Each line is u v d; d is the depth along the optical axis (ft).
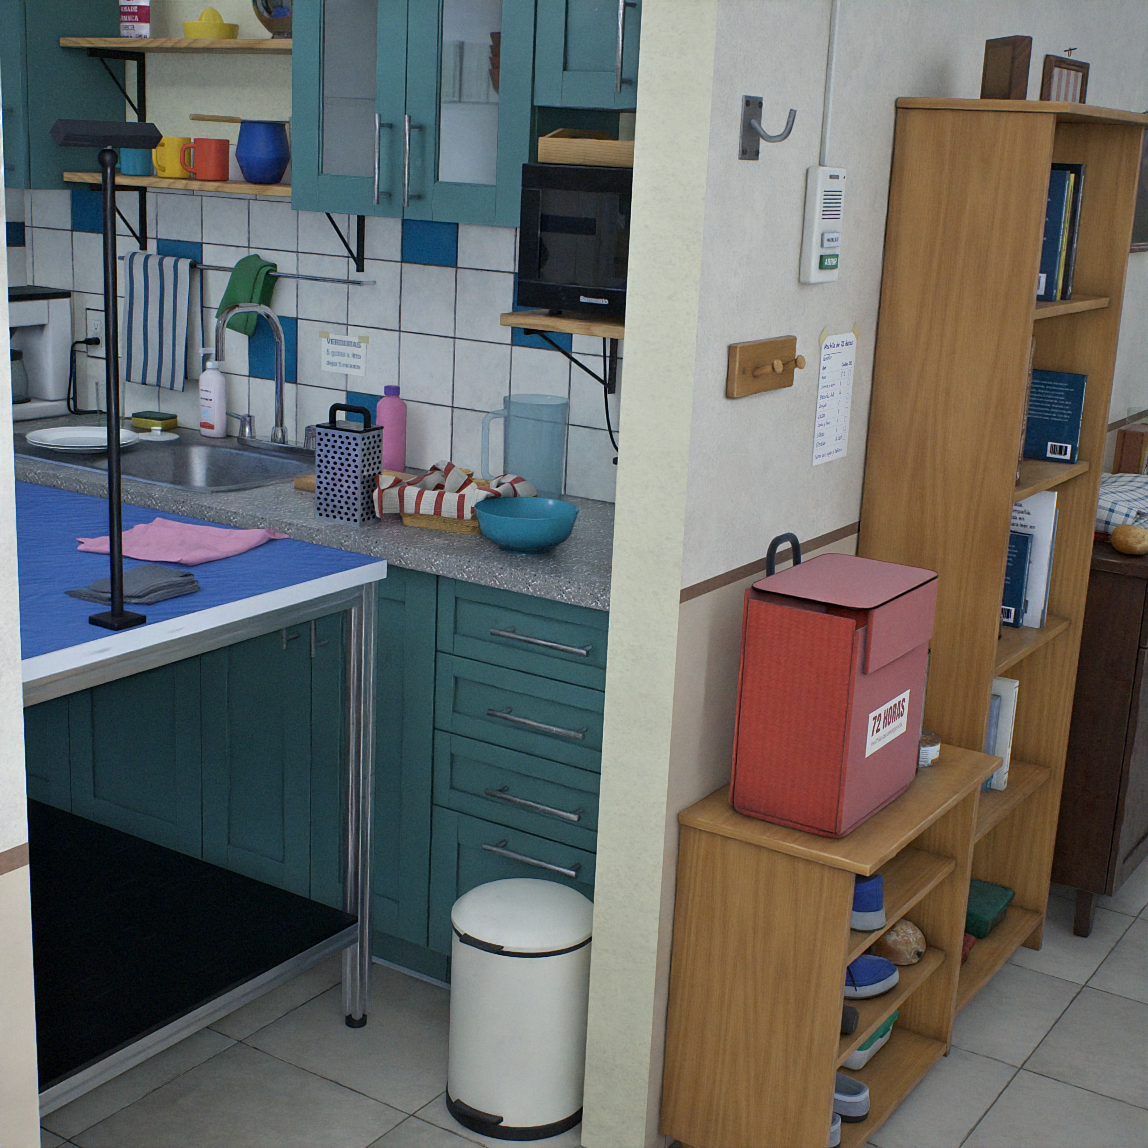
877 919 8.795
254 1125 9.263
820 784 8.301
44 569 9.113
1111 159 10.511
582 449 11.502
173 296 13.035
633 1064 8.929
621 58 9.503
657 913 8.660
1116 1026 10.781
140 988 9.142
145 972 9.317
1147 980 11.416
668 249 7.912
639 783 8.570
